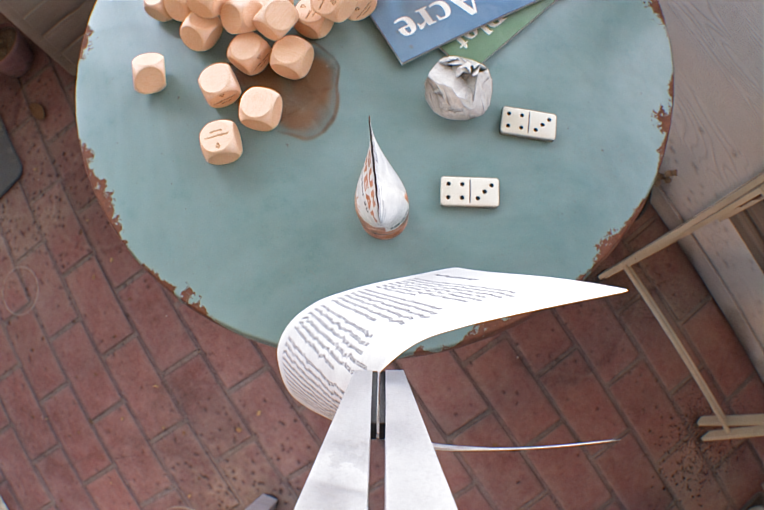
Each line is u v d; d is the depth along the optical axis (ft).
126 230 1.665
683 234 2.728
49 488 3.798
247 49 1.639
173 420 3.845
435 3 1.696
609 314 3.763
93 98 1.764
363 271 1.589
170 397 3.878
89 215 4.188
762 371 3.492
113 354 3.966
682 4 2.420
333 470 0.533
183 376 3.901
